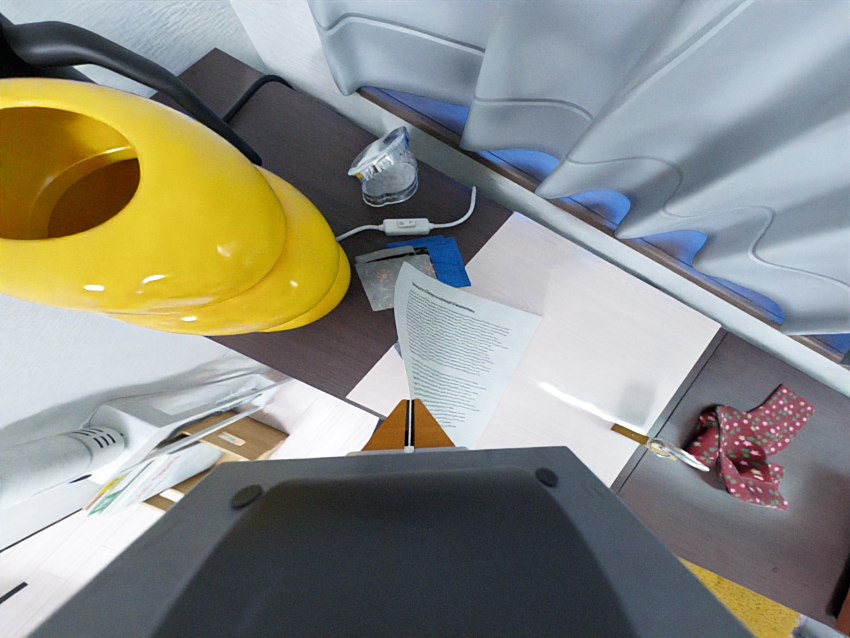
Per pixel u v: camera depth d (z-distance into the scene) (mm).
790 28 137
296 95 283
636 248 312
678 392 312
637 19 164
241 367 887
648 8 158
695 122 196
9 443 416
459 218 295
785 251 224
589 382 298
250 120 275
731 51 143
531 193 319
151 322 132
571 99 222
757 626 1234
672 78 153
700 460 303
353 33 217
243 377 888
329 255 163
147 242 89
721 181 188
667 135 207
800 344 350
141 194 88
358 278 276
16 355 337
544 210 337
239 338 258
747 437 308
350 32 215
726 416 311
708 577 1231
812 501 323
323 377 265
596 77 201
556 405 292
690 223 274
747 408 322
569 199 297
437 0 192
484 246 295
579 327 302
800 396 333
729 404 319
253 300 137
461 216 296
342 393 266
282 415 1073
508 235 300
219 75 275
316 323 268
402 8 199
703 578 1227
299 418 1080
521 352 290
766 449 314
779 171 169
